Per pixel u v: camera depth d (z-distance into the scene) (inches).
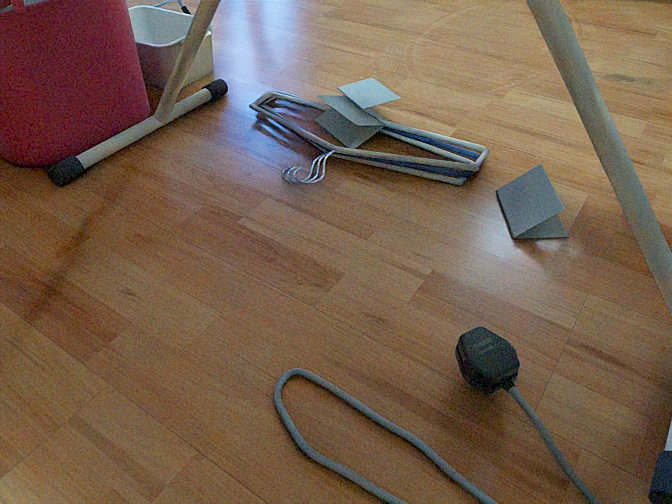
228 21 49.94
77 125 31.55
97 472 18.00
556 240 26.34
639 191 18.23
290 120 35.74
